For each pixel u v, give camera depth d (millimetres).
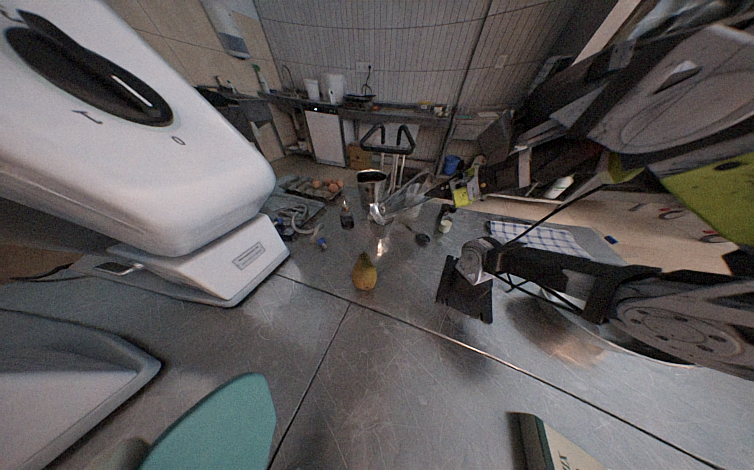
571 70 221
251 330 384
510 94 2345
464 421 298
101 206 195
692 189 178
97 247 384
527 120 255
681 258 1737
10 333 373
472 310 417
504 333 393
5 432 255
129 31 228
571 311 256
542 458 263
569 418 316
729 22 174
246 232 384
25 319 388
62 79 179
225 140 247
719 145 171
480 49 2168
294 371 333
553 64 1683
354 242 590
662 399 349
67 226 347
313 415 296
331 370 334
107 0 1884
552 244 597
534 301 452
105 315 418
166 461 127
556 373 353
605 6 1509
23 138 168
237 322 396
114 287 462
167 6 2118
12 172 189
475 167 316
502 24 2054
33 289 465
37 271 1501
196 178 215
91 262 472
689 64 194
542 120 240
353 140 3242
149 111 195
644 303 207
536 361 362
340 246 574
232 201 249
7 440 259
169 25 2126
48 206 242
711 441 327
